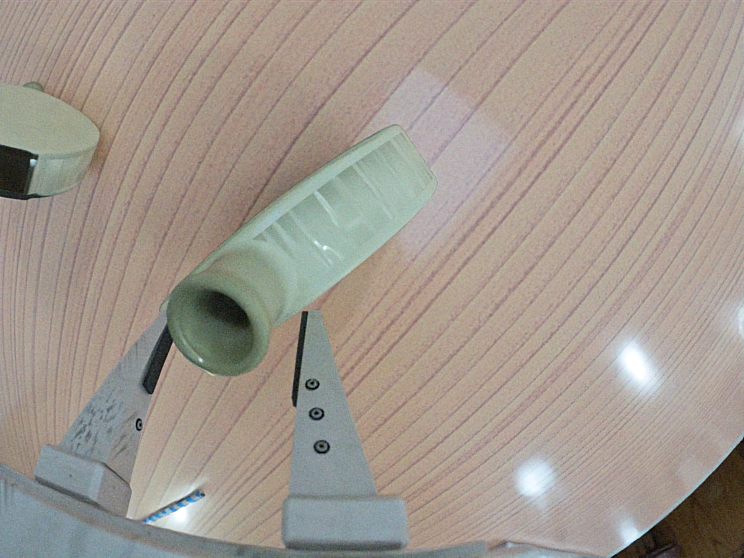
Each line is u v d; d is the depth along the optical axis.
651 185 0.179
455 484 0.274
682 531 0.806
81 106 0.160
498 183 0.185
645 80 0.153
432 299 0.210
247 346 0.080
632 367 0.231
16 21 0.116
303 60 0.161
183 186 0.185
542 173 0.181
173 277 0.206
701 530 0.724
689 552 0.703
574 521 0.317
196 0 0.141
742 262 0.195
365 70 0.163
